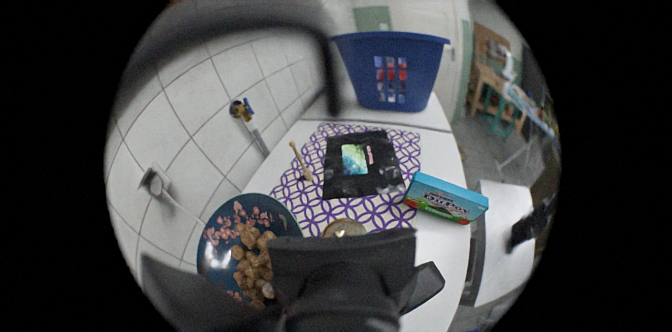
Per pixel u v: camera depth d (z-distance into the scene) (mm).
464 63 865
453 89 1190
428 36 193
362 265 82
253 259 183
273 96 453
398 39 246
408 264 82
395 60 301
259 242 186
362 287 57
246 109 309
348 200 274
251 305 107
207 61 199
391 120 421
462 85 1076
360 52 318
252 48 309
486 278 122
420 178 185
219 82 257
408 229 88
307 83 616
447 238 175
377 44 280
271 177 363
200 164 257
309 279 80
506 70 495
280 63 436
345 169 316
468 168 1065
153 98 98
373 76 371
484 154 1088
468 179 994
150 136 114
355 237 94
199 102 223
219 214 218
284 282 79
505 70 513
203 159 264
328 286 59
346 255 87
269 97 437
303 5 404
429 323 81
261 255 169
